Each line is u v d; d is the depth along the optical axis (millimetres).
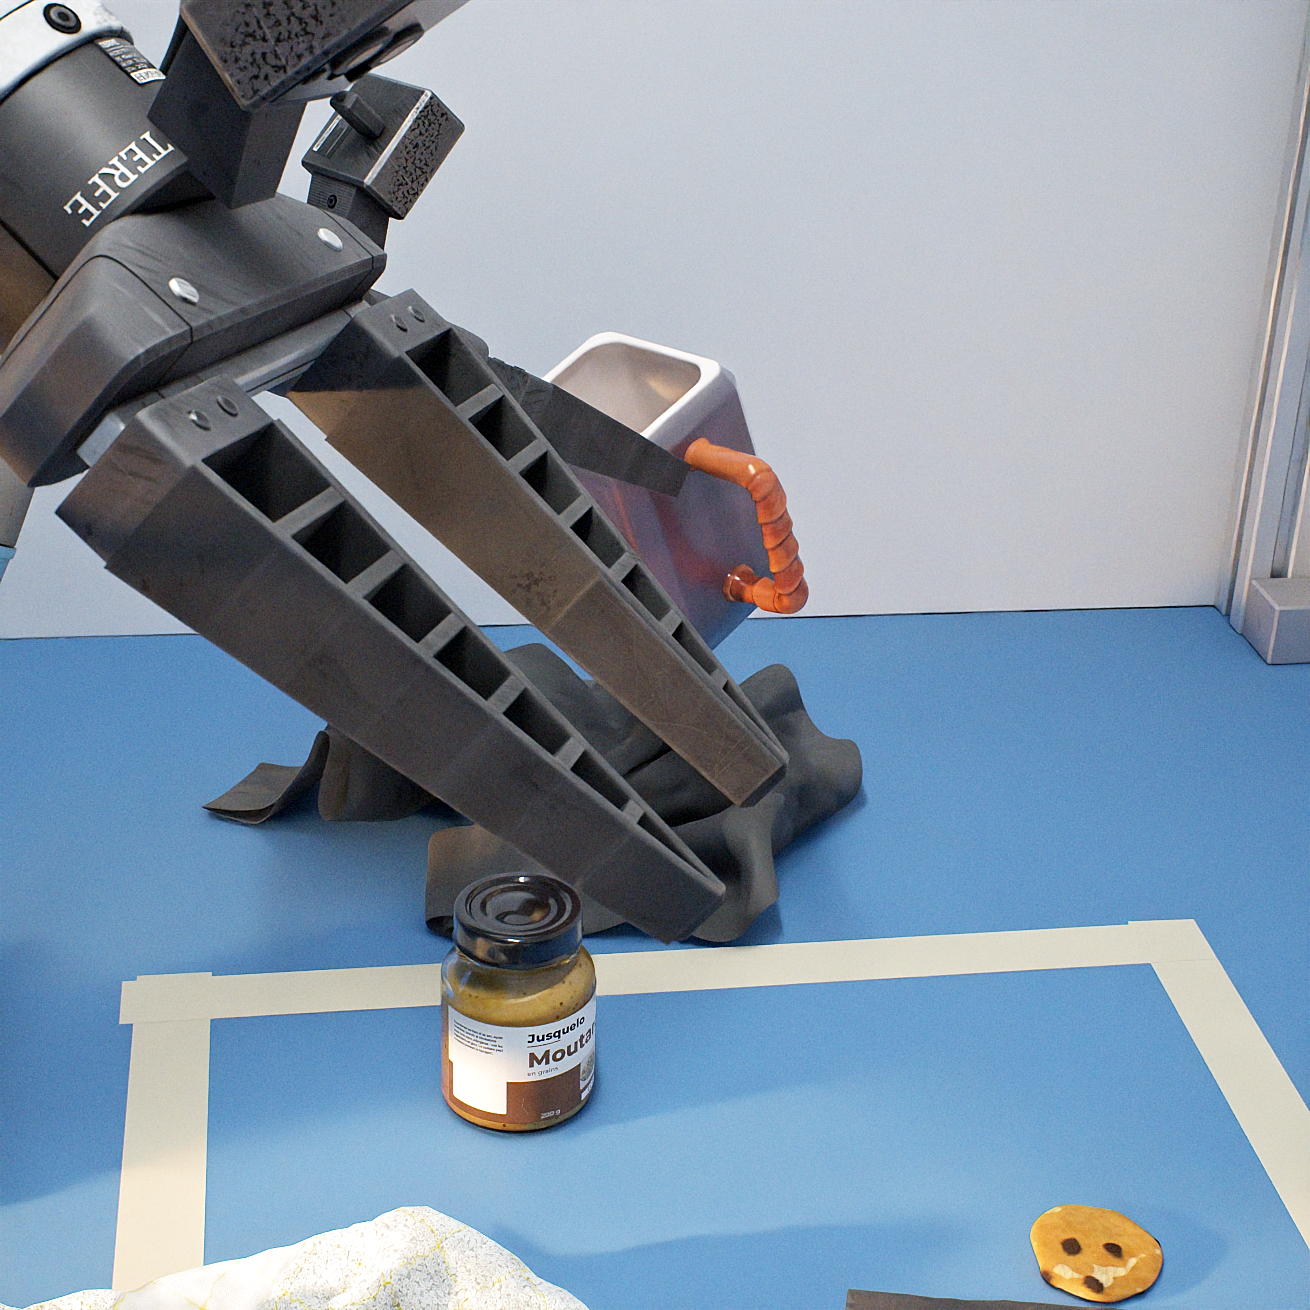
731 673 1275
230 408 399
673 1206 871
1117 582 1364
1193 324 1300
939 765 1189
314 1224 854
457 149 1196
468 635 413
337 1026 965
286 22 404
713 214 1231
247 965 1002
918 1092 940
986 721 1235
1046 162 1246
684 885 414
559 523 477
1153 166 1256
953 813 1146
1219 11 1224
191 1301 784
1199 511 1352
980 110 1228
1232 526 1348
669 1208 870
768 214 1236
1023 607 1362
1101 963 1030
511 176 1206
